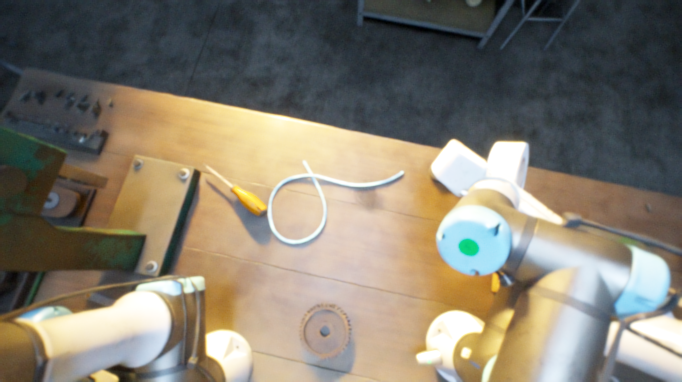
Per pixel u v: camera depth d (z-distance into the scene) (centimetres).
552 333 20.8
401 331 55.0
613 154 155.2
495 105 161.1
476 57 167.8
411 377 53.3
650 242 21.4
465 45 169.6
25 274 54.0
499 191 30.6
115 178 61.3
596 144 156.4
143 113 64.6
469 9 160.7
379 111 159.8
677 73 166.4
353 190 61.0
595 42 170.6
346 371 53.4
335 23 172.3
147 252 55.0
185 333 37.1
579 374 19.6
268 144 63.2
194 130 63.8
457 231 24.8
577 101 162.0
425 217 59.9
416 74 165.1
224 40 169.2
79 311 55.4
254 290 56.5
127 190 57.6
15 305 53.2
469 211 24.7
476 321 53.4
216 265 57.5
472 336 45.5
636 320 19.7
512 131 157.7
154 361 35.7
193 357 37.4
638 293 20.1
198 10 173.6
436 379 53.3
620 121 159.5
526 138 156.9
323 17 173.2
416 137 156.6
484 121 158.9
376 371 53.5
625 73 166.2
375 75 164.8
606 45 170.2
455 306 56.2
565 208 60.5
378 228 59.3
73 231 40.9
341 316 54.0
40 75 66.5
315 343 53.3
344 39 169.9
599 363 20.2
